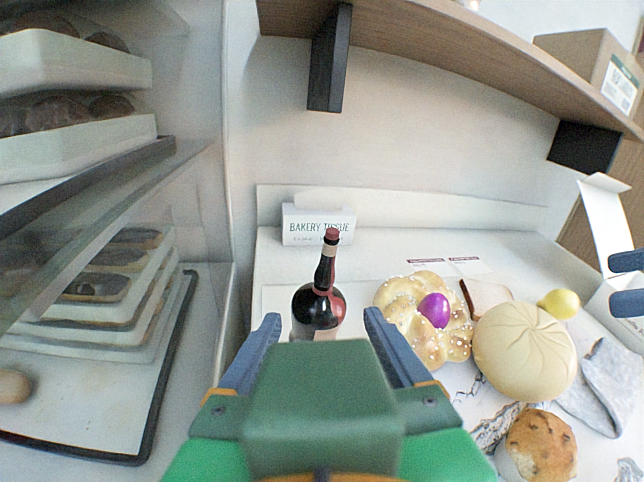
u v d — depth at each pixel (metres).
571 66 0.310
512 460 0.138
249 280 0.662
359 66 0.421
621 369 0.207
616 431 0.146
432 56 0.362
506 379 0.199
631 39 0.380
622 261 0.128
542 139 0.559
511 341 0.211
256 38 0.368
